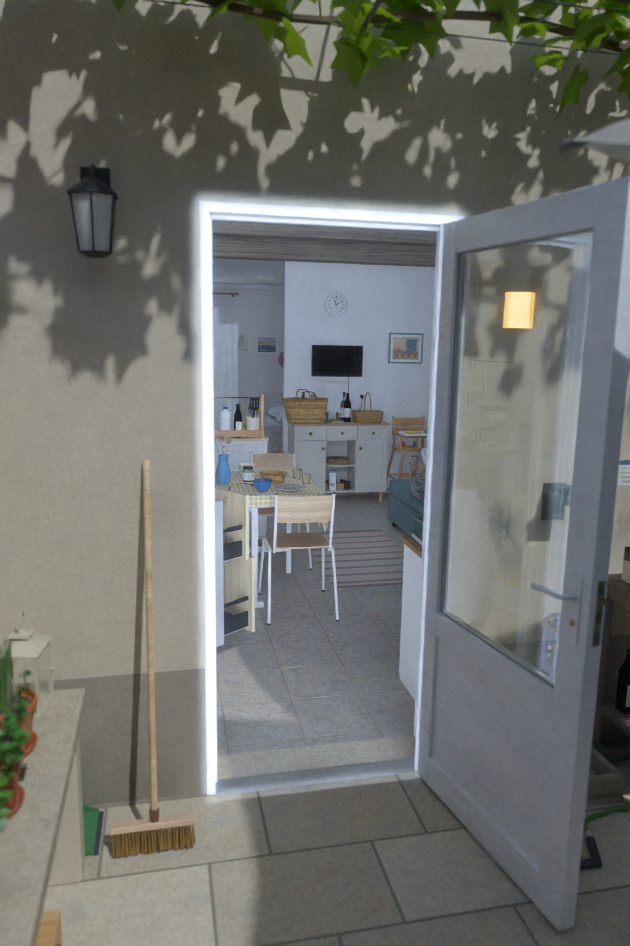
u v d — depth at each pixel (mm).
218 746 3025
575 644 1946
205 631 2578
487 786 2406
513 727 2255
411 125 2403
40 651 2051
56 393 2320
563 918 2080
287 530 5184
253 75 2268
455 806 2578
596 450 1841
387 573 5273
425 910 2177
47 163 2189
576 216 1862
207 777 2688
